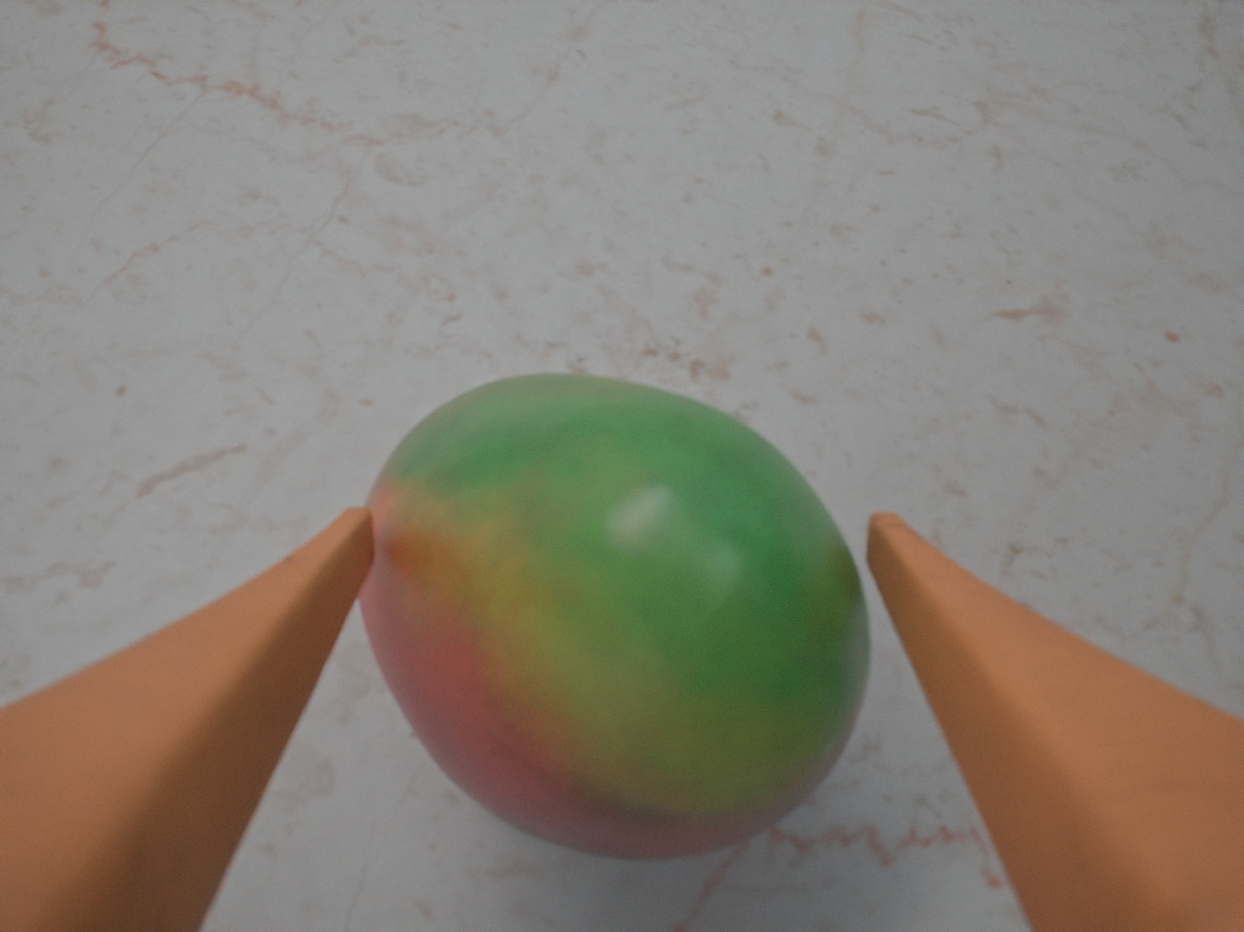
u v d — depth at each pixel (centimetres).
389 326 23.0
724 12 27.6
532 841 18.4
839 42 27.2
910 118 26.1
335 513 21.1
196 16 27.2
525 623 12.3
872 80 26.6
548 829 14.2
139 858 7.3
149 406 22.0
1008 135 25.9
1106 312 23.6
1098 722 8.5
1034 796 8.5
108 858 7.0
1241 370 23.0
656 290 23.6
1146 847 7.0
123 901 7.1
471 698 13.2
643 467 12.0
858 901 18.0
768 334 23.2
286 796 18.6
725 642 11.5
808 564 12.1
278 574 11.7
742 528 11.7
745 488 12.1
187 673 9.2
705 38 27.2
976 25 27.6
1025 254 24.3
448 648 13.2
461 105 26.0
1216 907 6.3
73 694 8.8
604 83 26.4
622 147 25.5
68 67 26.3
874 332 23.2
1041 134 25.9
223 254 23.8
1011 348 23.1
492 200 24.7
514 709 12.7
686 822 12.9
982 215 24.8
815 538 12.5
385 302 23.3
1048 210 24.9
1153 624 20.4
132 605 20.1
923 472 21.7
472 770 14.1
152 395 22.2
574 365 22.7
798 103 26.2
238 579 20.4
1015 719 9.0
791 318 23.4
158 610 20.1
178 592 20.2
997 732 9.3
